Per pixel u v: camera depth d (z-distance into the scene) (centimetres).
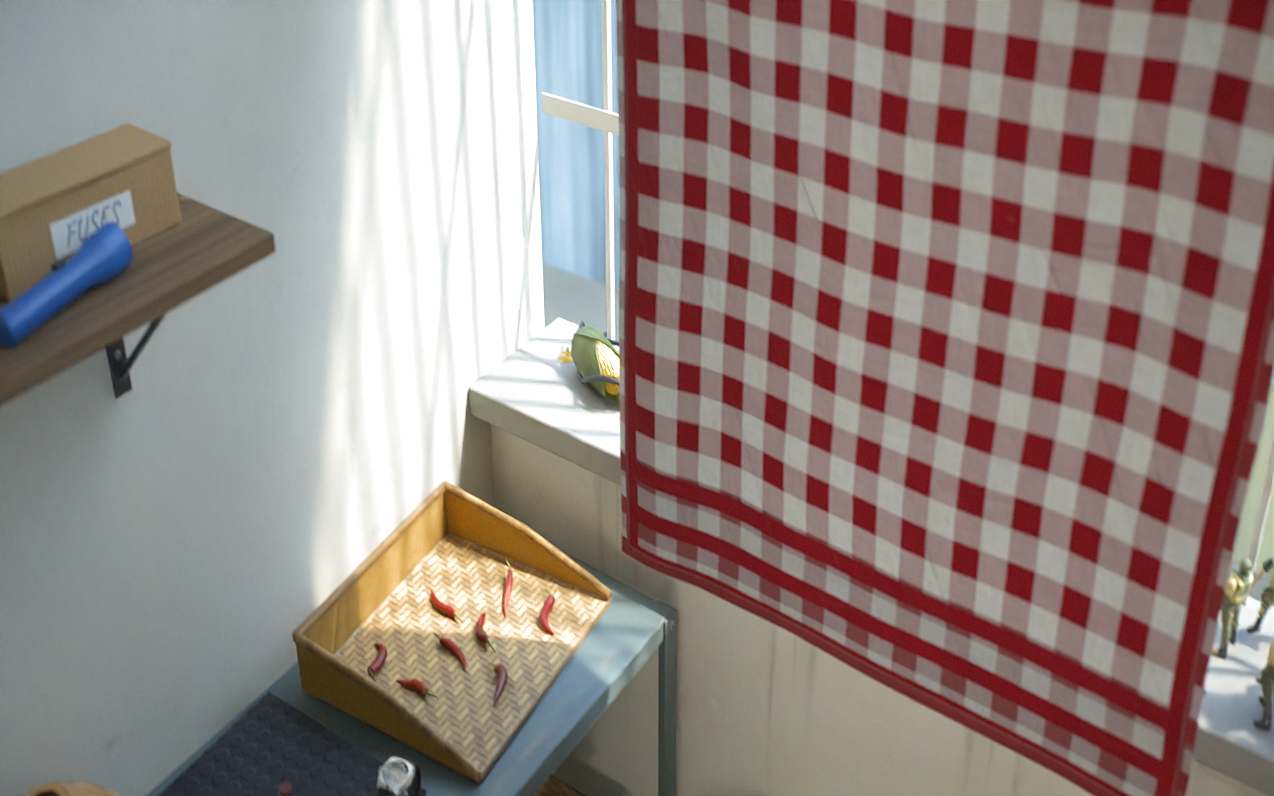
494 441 205.7
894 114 120.6
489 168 190.5
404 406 185.9
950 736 168.9
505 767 159.5
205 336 152.2
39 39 126.6
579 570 183.8
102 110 134.2
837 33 121.5
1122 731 127.0
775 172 130.9
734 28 128.6
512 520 187.6
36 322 115.3
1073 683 129.1
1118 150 109.6
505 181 194.5
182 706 161.9
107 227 123.2
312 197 161.9
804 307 134.4
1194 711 121.2
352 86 163.5
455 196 185.4
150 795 156.7
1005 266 119.1
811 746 185.0
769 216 133.4
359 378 176.5
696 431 149.6
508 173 194.7
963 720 139.2
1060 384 119.8
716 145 135.4
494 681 170.6
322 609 170.5
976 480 128.6
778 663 183.6
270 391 163.0
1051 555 126.2
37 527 138.5
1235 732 140.1
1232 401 109.7
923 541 134.9
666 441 151.9
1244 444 110.1
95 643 148.4
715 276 141.0
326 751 161.2
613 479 184.6
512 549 189.7
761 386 141.8
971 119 116.3
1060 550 125.4
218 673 166.0
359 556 184.7
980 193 118.2
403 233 177.7
